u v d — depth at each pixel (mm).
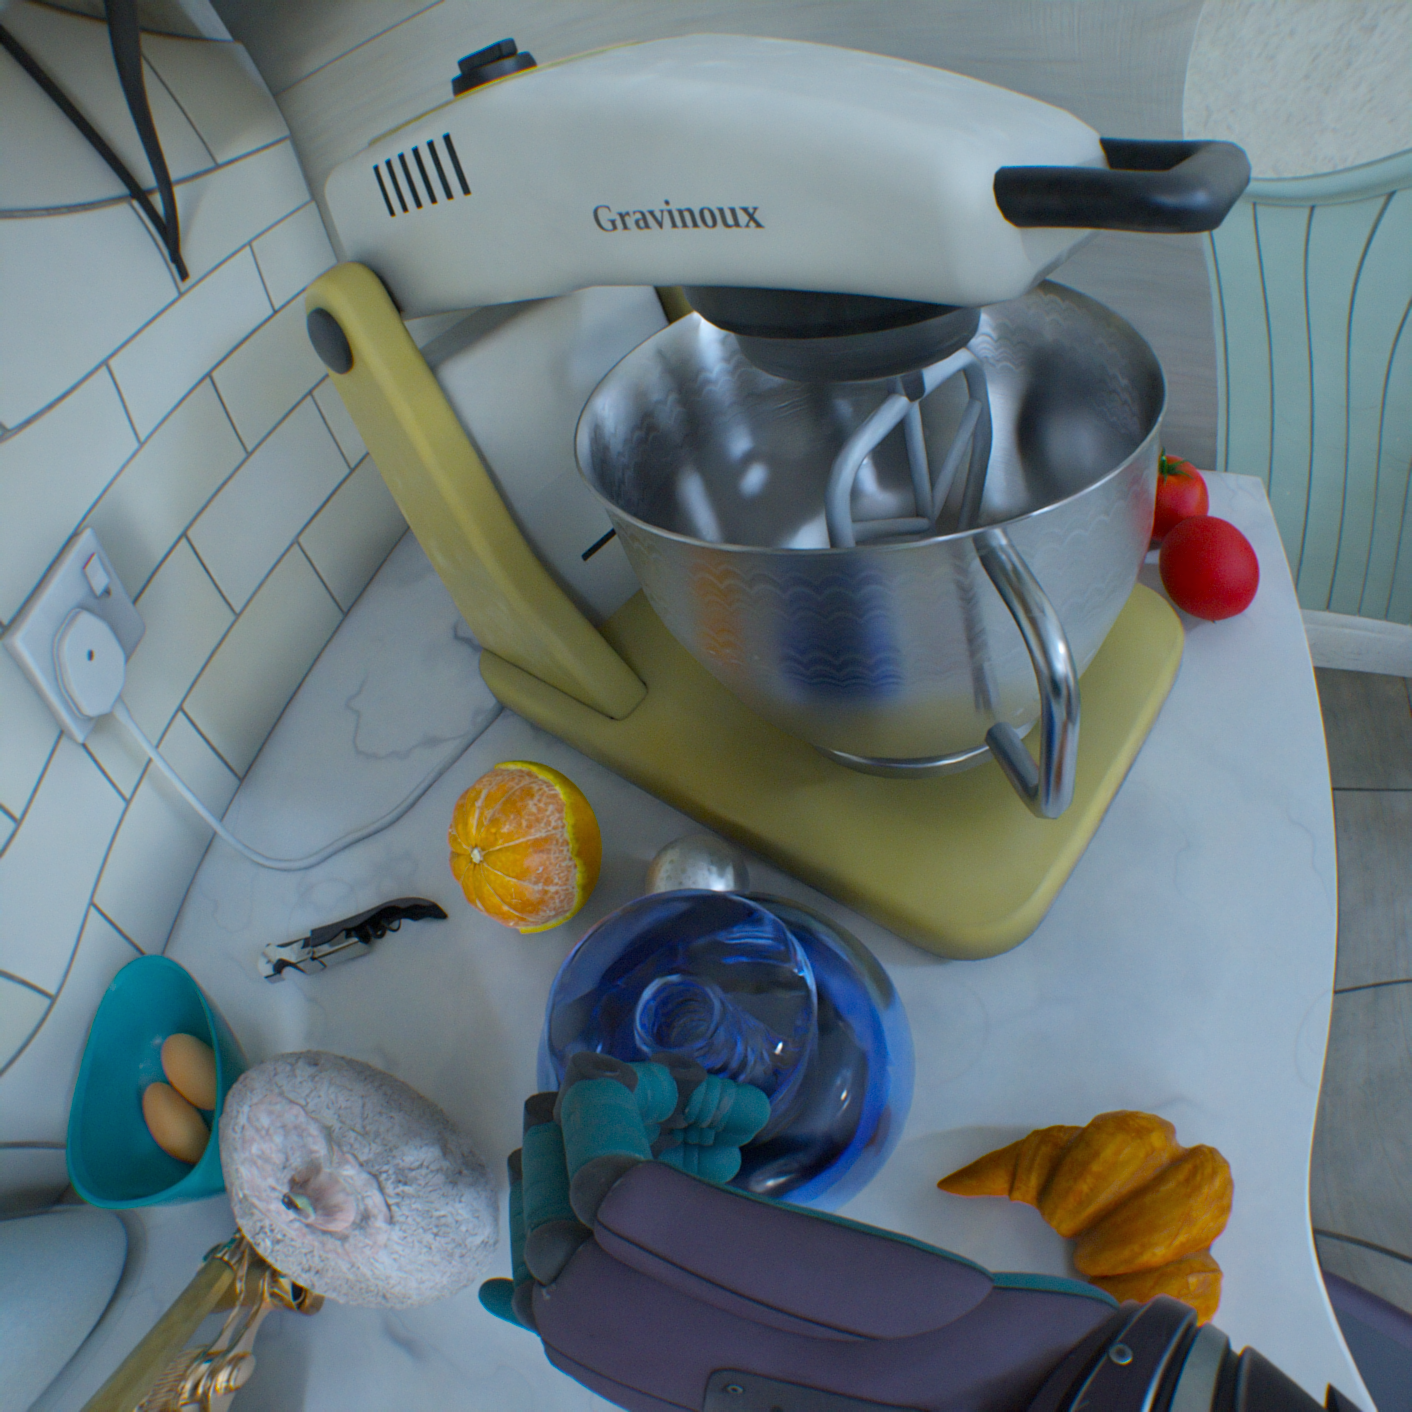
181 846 453
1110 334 285
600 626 464
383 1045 364
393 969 392
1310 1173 803
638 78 179
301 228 469
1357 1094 848
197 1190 258
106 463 358
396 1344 247
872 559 221
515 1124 327
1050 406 350
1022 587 209
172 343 386
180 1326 215
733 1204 114
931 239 162
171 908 440
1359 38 651
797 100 161
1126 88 293
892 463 408
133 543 399
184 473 433
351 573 601
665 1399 101
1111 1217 207
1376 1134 801
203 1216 297
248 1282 248
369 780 482
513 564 390
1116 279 412
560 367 393
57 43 302
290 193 438
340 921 401
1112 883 335
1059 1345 81
